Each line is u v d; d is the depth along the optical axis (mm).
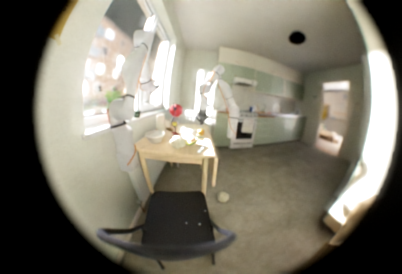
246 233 402
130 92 298
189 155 550
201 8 935
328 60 1244
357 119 805
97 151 261
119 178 377
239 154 1887
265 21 1025
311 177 904
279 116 2192
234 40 1729
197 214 345
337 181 575
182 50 1941
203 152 599
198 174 1211
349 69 919
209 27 1378
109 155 343
